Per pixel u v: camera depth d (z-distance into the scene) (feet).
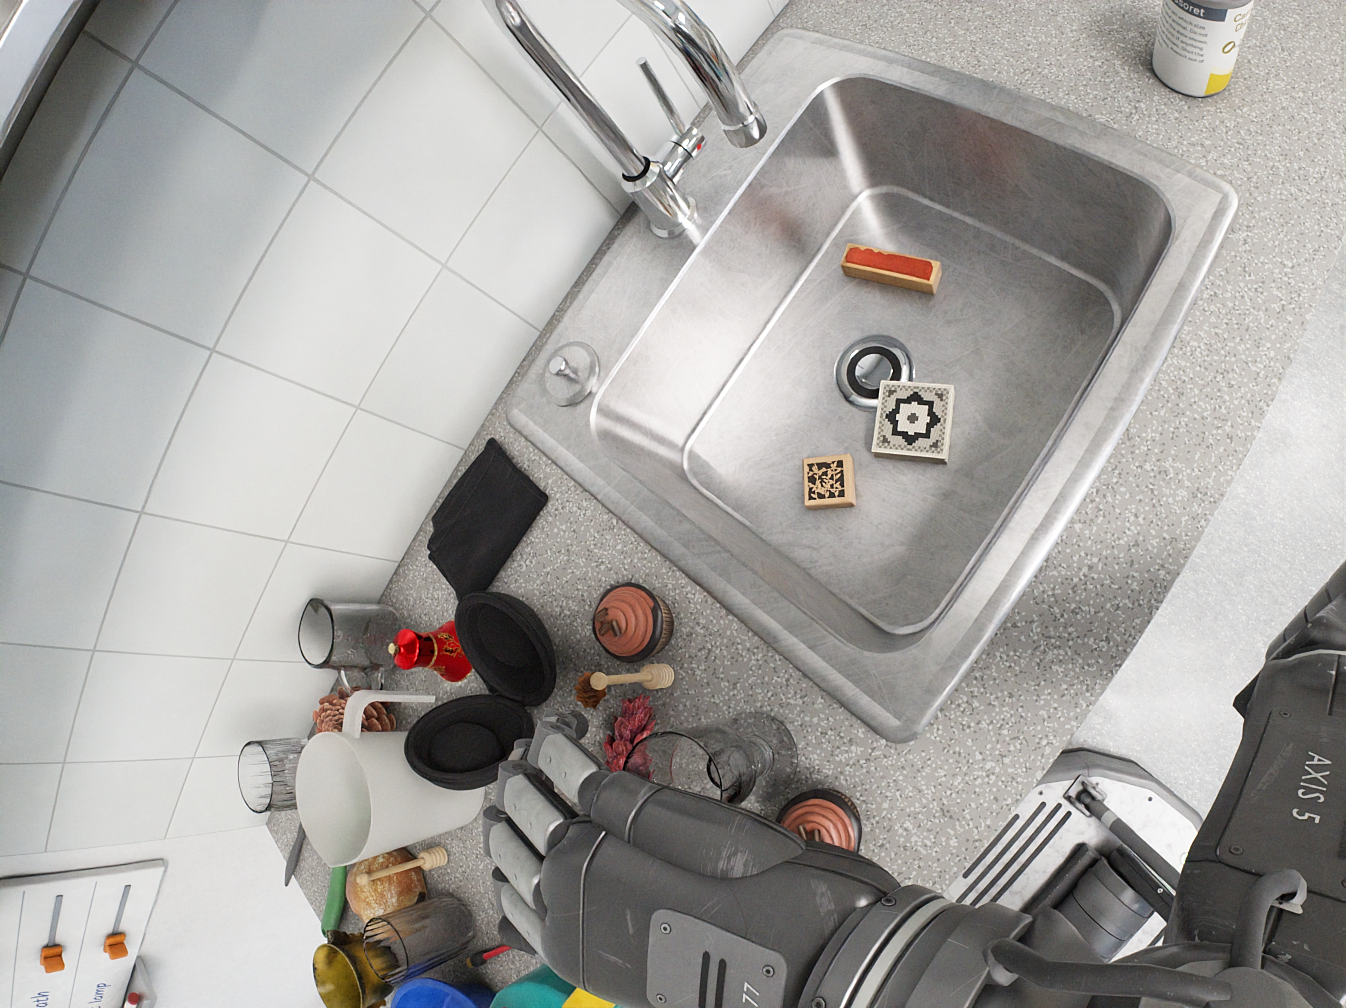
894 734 1.506
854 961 0.422
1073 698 1.358
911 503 2.147
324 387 1.709
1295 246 1.261
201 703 1.897
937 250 2.258
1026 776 1.368
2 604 1.206
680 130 1.842
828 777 1.563
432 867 1.945
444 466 2.236
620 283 2.114
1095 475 1.417
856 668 1.581
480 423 2.254
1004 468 2.035
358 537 2.103
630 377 2.124
